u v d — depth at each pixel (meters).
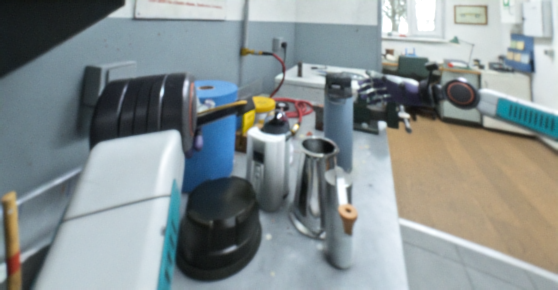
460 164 2.478
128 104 0.204
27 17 0.368
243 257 0.433
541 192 2.178
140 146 0.184
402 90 0.700
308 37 2.010
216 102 0.622
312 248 0.466
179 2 0.817
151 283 0.136
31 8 0.367
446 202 1.946
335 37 1.936
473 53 3.969
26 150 0.482
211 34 0.993
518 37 3.451
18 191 0.476
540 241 1.698
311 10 2.021
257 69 1.391
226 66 1.097
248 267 0.429
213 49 1.006
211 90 0.670
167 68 0.784
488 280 1.415
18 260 0.265
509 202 2.015
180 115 0.207
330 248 0.441
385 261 0.452
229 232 0.429
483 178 2.286
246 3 1.209
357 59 1.866
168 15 0.775
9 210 0.251
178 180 0.194
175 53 0.814
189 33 0.875
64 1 0.344
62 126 0.530
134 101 0.206
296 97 1.380
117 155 0.178
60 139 0.528
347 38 1.904
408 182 2.144
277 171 0.552
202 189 0.507
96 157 0.176
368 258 0.455
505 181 2.273
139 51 0.691
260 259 0.442
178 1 0.813
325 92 0.711
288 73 1.551
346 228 0.349
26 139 0.481
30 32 0.363
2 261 0.444
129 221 0.151
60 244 0.143
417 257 1.492
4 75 0.373
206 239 0.420
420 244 1.575
